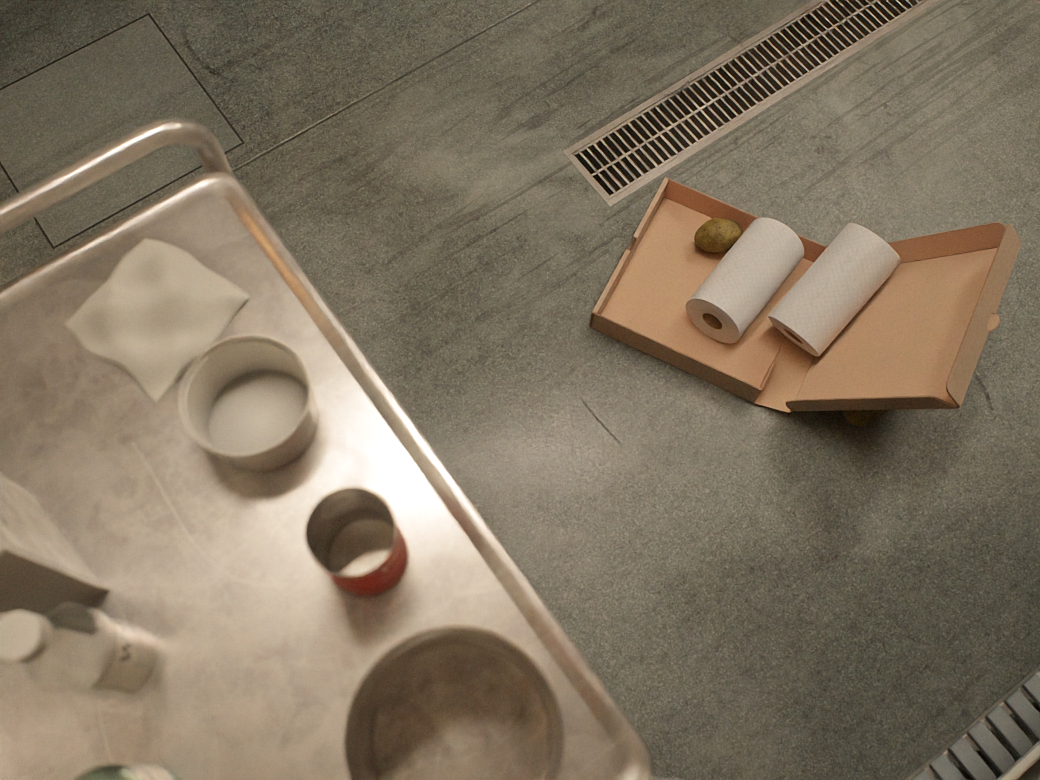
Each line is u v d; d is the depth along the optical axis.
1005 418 1.864
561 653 0.840
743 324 1.823
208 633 0.848
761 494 1.806
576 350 1.905
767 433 1.848
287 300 0.963
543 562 1.756
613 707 0.823
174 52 2.150
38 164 2.043
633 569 1.754
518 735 0.818
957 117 2.109
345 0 2.206
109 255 0.979
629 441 1.840
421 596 0.861
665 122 2.110
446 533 0.882
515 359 1.897
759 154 2.071
